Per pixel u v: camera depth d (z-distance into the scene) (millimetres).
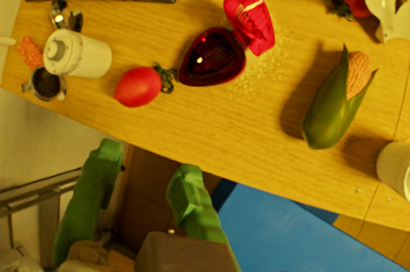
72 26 412
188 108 390
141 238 1458
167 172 1384
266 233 510
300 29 342
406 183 235
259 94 363
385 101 317
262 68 360
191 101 388
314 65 341
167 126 400
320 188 349
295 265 497
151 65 400
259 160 369
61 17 373
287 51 349
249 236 519
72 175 889
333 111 283
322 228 480
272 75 356
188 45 384
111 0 413
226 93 375
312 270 488
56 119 799
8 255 289
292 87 351
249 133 370
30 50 454
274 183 365
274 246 507
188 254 80
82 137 969
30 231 760
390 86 313
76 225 108
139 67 354
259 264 517
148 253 76
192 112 389
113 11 413
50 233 800
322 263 482
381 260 445
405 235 1071
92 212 120
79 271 75
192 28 381
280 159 361
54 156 832
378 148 324
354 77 278
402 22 283
